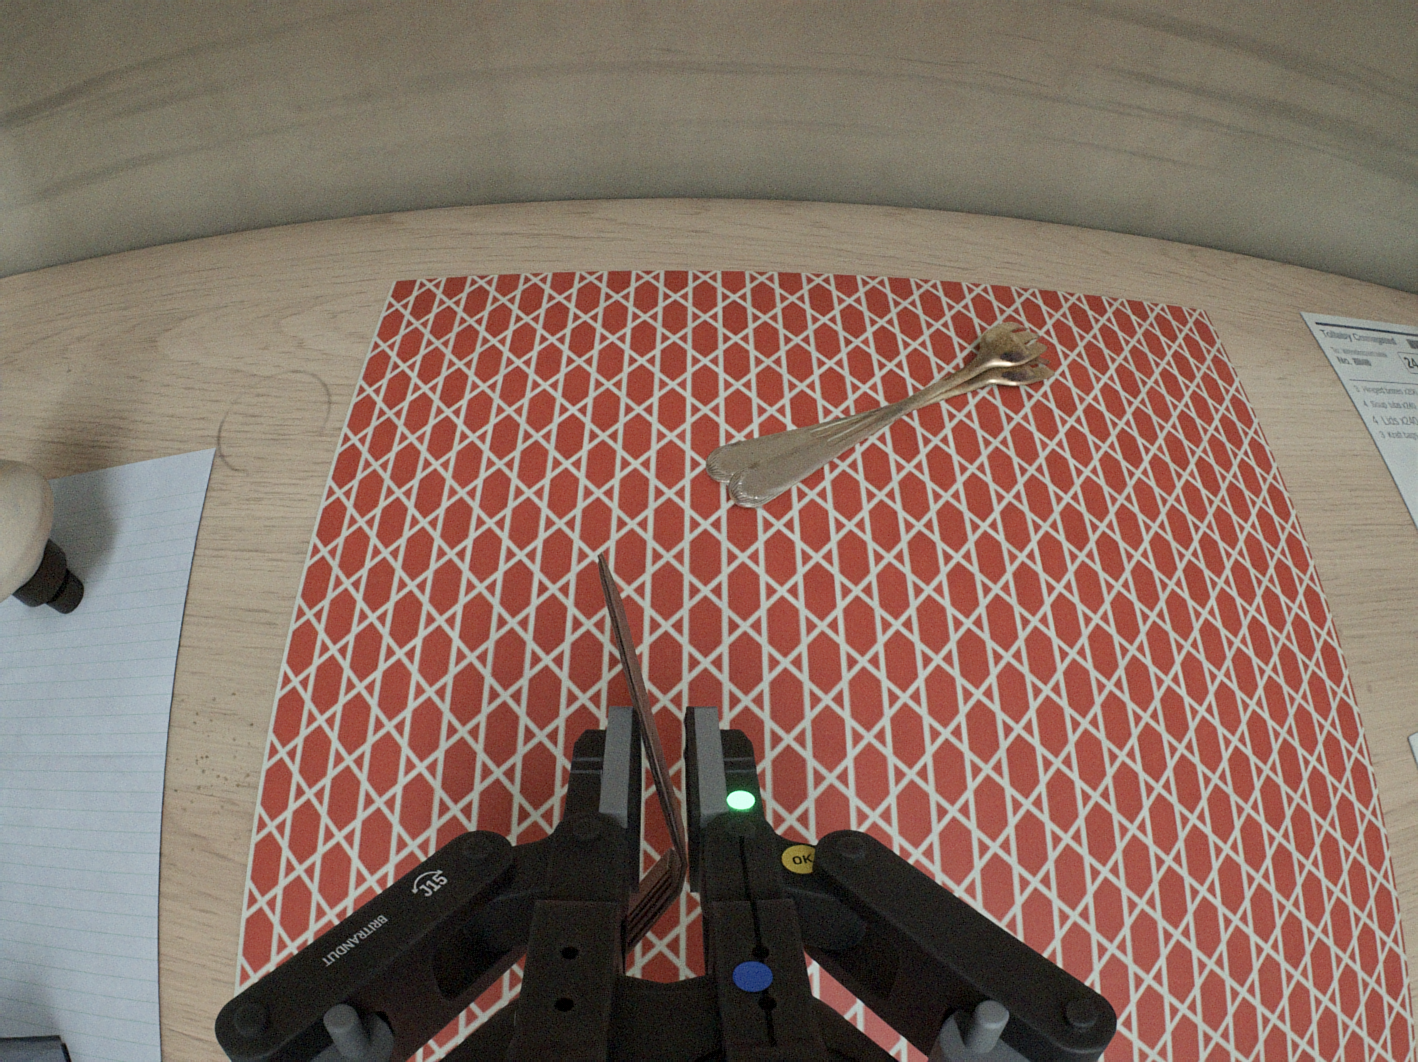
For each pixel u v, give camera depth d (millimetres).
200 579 290
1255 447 327
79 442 329
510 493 310
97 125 332
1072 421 332
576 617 282
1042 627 280
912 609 284
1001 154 381
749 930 100
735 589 289
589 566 293
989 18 310
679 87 356
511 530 301
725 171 402
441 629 279
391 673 270
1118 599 285
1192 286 392
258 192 394
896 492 311
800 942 97
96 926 211
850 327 358
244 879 229
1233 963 208
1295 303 392
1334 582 290
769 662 274
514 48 333
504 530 301
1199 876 226
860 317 362
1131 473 317
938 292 373
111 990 199
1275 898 219
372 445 322
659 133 381
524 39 329
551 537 299
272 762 250
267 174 384
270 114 349
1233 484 315
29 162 342
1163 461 321
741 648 277
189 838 234
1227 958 209
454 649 275
